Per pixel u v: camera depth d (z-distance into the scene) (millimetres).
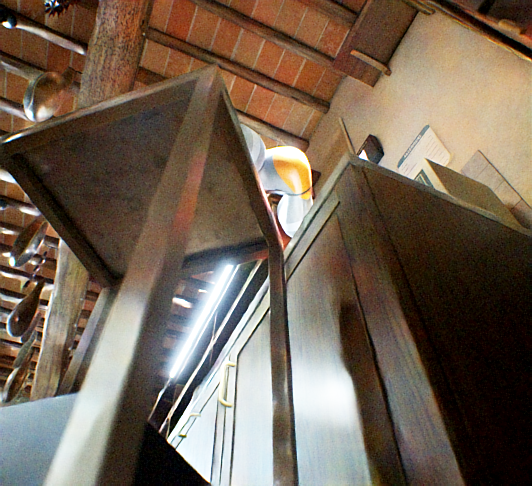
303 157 1317
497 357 489
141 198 754
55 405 288
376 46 2189
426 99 1748
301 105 3011
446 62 1691
